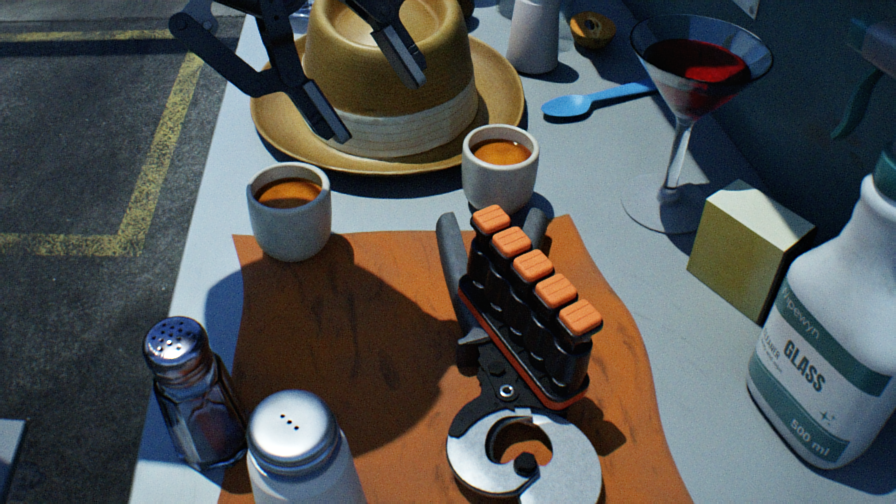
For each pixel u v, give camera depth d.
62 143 2.080
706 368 0.416
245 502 0.328
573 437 0.358
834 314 0.324
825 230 0.497
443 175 0.599
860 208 0.319
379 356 0.426
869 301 0.309
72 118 2.207
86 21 2.848
